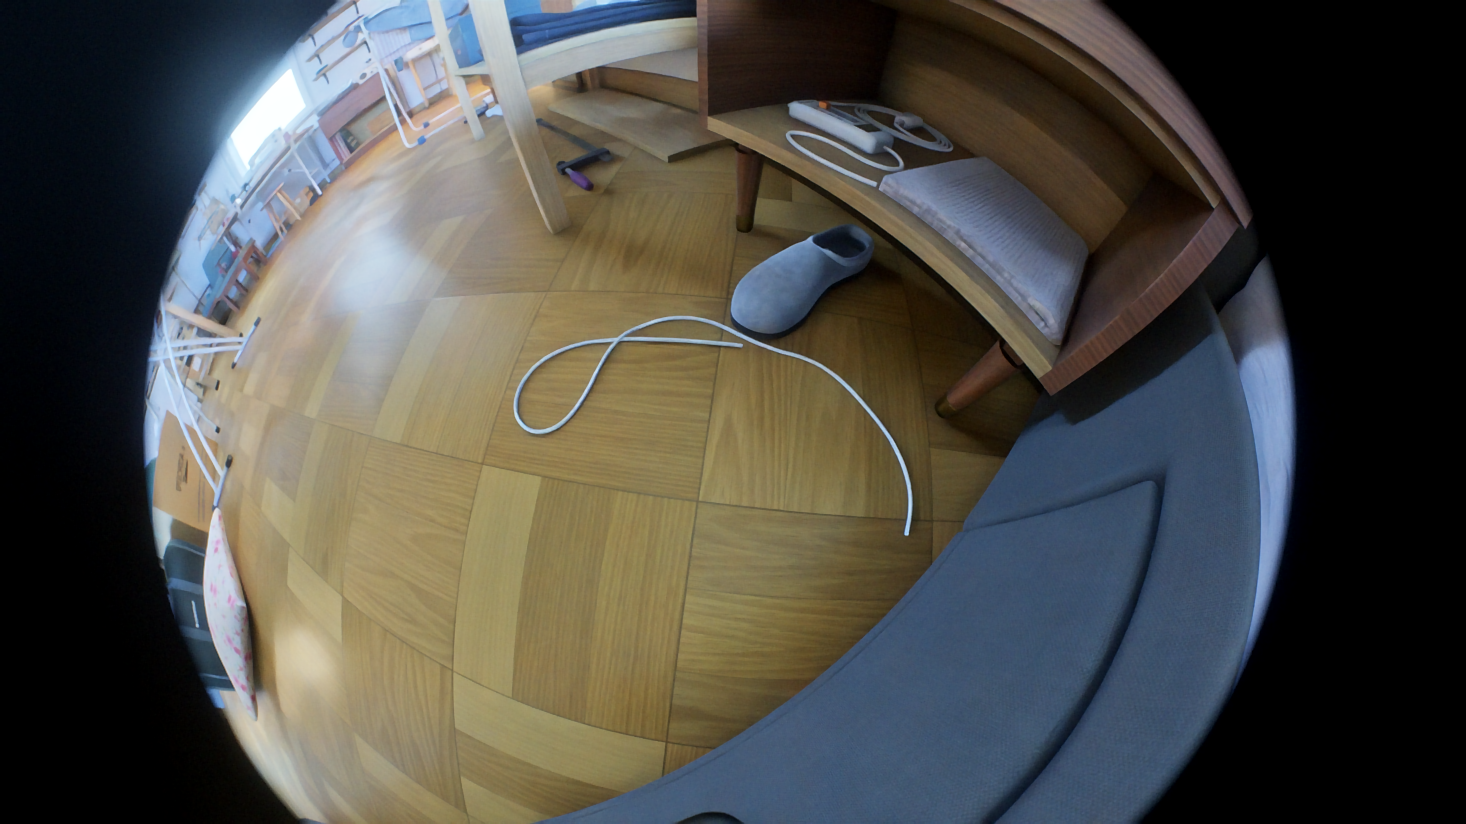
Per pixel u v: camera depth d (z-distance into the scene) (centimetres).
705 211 49.2
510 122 27.6
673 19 26.5
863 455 35.3
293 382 39.0
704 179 53.1
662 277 43.6
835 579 30.8
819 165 25.2
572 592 30.0
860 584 30.6
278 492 30.0
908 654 16.5
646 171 54.5
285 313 49.5
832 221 49.2
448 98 141.5
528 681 26.2
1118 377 15.7
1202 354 5.5
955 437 36.1
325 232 67.0
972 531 23.5
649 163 55.8
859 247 44.5
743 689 27.0
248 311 60.4
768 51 23.8
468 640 27.1
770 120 29.3
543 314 41.6
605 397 37.3
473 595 29.0
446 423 35.9
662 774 23.1
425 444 34.9
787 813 9.4
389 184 70.6
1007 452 35.5
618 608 29.6
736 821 8.1
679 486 34.0
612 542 31.9
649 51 28.8
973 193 24.2
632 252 45.5
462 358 39.3
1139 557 6.5
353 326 43.1
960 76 23.4
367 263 50.7
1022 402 38.2
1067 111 14.4
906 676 14.7
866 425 36.5
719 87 26.4
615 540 32.0
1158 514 6.9
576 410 36.5
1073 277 21.0
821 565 31.3
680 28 26.9
